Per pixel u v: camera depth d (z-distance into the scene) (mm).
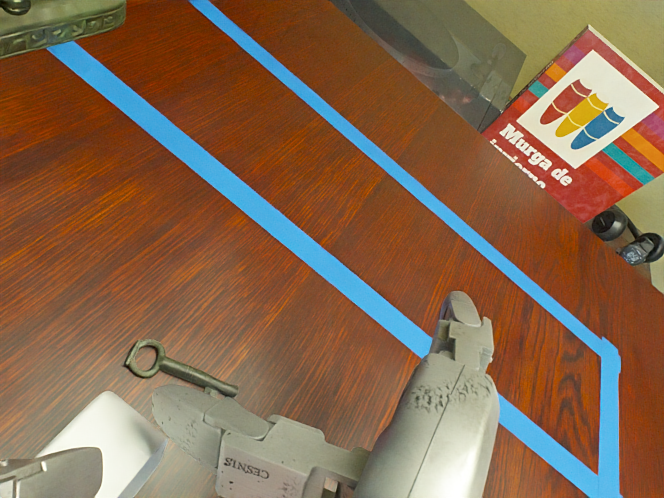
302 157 505
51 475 149
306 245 440
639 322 679
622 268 745
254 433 174
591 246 733
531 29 1126
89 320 310
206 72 501
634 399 570
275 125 511
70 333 300
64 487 153
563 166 951
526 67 1182
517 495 407
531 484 421
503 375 478
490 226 618
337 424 358
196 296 357
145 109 431
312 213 467
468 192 636
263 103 521
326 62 634
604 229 1059
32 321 293
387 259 485
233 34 562
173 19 521
